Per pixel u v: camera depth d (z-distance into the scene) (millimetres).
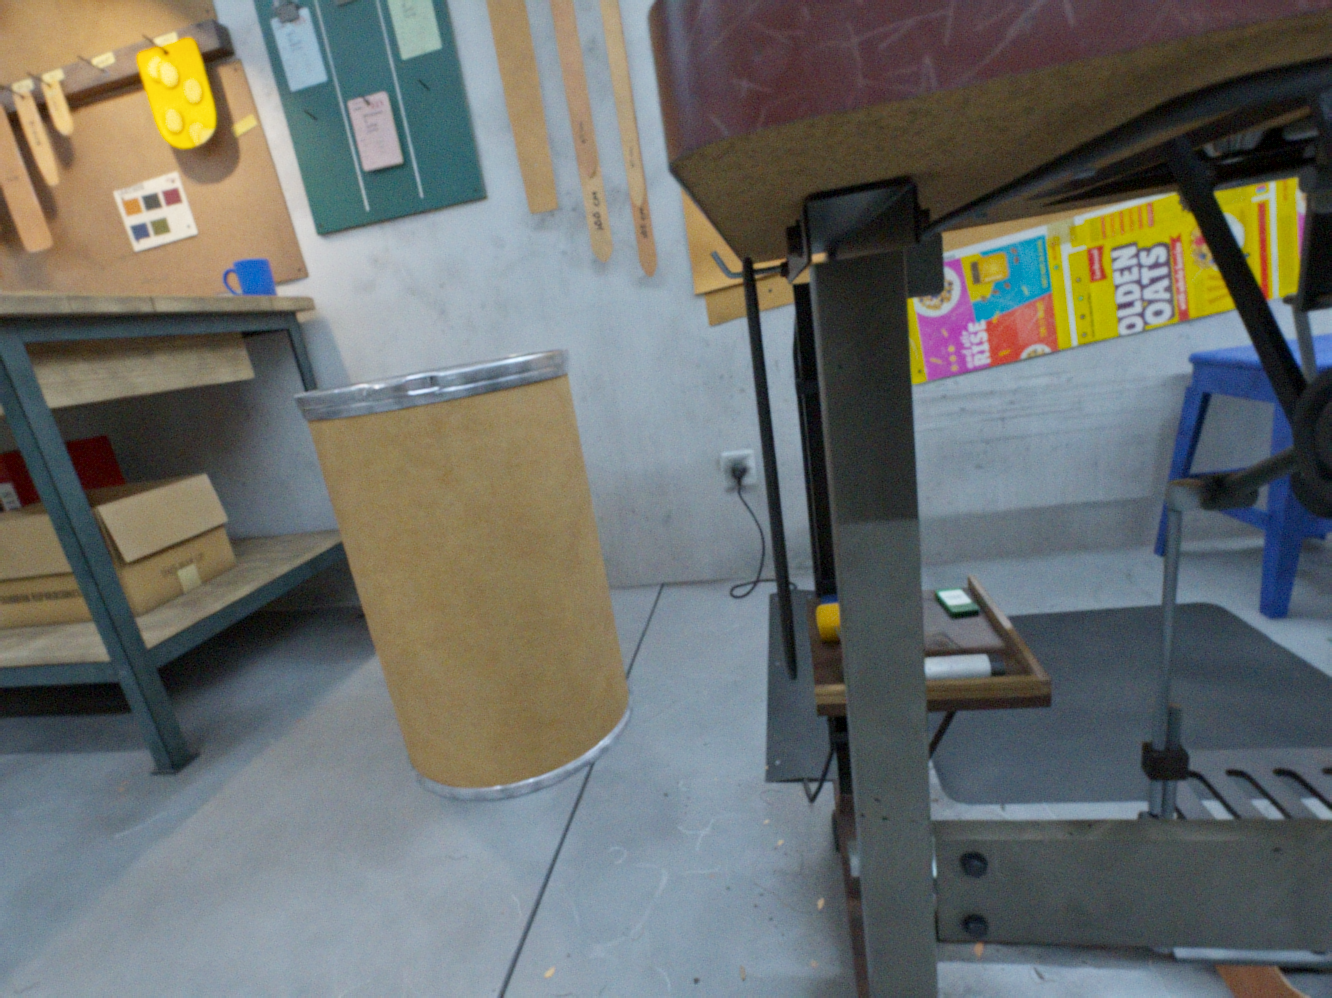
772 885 776
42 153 1632
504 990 707
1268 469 358
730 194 263
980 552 1571
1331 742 844
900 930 420
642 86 1404
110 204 1698
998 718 996
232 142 1593
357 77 1488
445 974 728
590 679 1048
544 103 1448
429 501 880
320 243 1634
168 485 1421
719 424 1592
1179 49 158
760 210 321
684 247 1486
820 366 334
